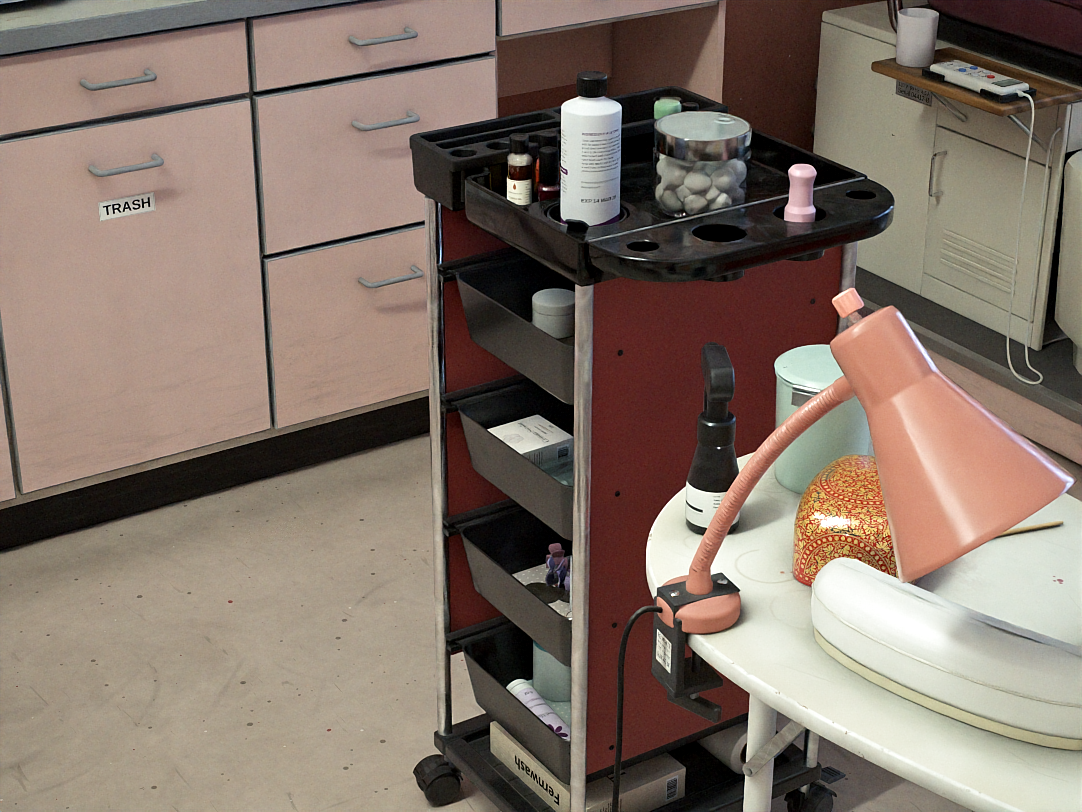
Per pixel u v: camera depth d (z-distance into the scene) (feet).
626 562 7.123
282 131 10.099
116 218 9.770
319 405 10.857
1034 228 11.573
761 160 7.479
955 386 4.682
